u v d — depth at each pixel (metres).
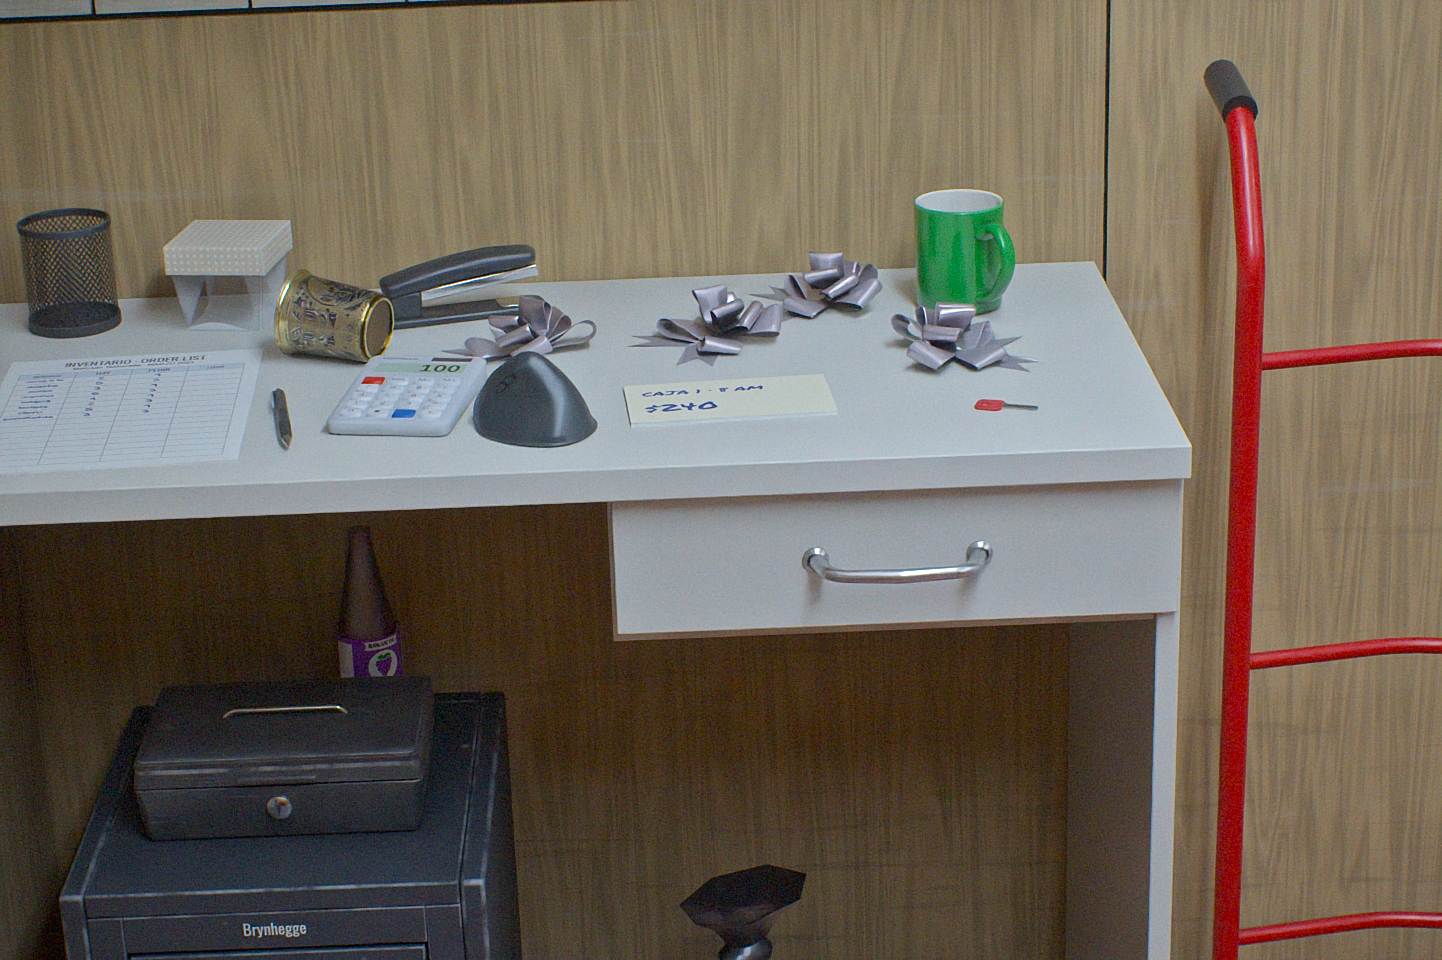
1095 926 2.658
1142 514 2.200
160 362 2.426
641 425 2.238
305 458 2.195
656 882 2.848
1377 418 2.692
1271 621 2.765
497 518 2.704
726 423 2.239
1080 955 2.772
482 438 2.224
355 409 2.252
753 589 2.213
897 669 2.772
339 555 2.713
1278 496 2.718
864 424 2.226
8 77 2.540
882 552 2.205
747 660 2.764
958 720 2.793
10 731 2.650
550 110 2.565
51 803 2.799
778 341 2.430
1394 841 2.855
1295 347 2.665
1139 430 2.193
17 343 2.495
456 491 2.156
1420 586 2.756
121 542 2.702
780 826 2.829
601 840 2.829
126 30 2.528
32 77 2.541
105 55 2.536
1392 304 2.652
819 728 2.792
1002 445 2.172
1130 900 2.435
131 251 2.601
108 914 2.381
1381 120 2.589
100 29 2.527
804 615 2.222
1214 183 2.606
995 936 2.881
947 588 2.217
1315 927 2.674
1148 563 2.215
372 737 2.455
